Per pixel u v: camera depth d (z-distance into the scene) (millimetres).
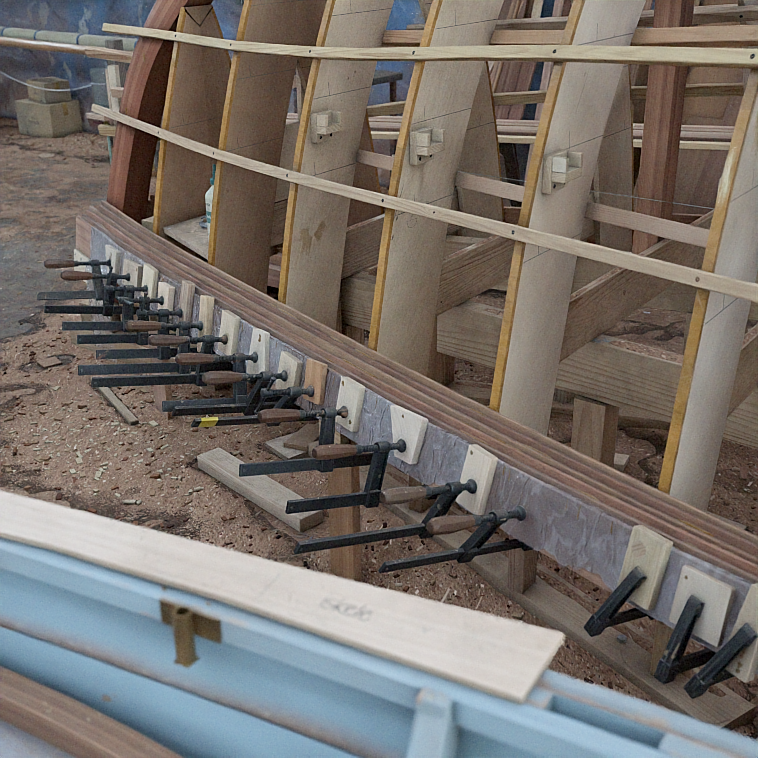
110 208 3897
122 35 7838
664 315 4519
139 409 3684
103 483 3220
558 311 2293
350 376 2469
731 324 1907
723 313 1852
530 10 5344
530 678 937
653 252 2721
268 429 3523
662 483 1837
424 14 3081
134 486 3205
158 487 3189
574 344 2451
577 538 1896
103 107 3847
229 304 2983
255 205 3291
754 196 1837
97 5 7911
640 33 2258
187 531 2973
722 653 1618
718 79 4860
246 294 2957
